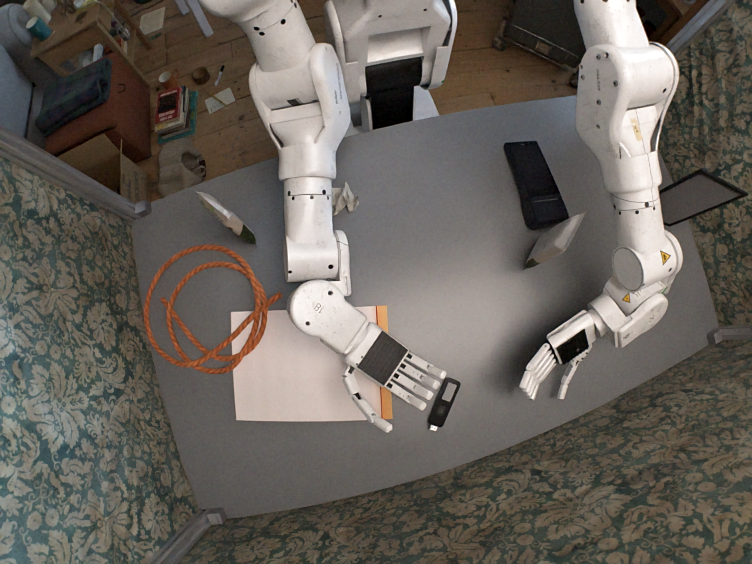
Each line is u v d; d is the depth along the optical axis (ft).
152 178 5.046
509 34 4.971
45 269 1.358
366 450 2.084
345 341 1.710
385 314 2.165
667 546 0.754
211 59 5.392
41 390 1.152
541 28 4.514
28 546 0.798
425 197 2.319
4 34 3.288
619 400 2.053
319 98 1.549
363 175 2.341
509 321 2.202
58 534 0.943
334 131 1.697
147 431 1.826
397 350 1.930
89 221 1.795
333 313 1.701
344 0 1.576
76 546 0.995
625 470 1.277
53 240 1.450
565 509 1.210
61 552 0.915
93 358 1.569
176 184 4.696
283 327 2.159
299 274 1.759
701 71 1.727
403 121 2.603
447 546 1.255
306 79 1.488
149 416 1.903
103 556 1.099
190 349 2.170
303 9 5.557
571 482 1.393
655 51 1.084
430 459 2.075
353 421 2.112
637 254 1.454
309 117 1.646
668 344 2.170
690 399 1.567
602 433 1.727
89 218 1.799
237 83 5.296
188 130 5.072
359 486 2.048
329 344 1.698
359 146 2.373
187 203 2.316
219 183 2.337
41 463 1.015
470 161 2.360
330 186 1.796
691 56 1.752
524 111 2.431
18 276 1.173
